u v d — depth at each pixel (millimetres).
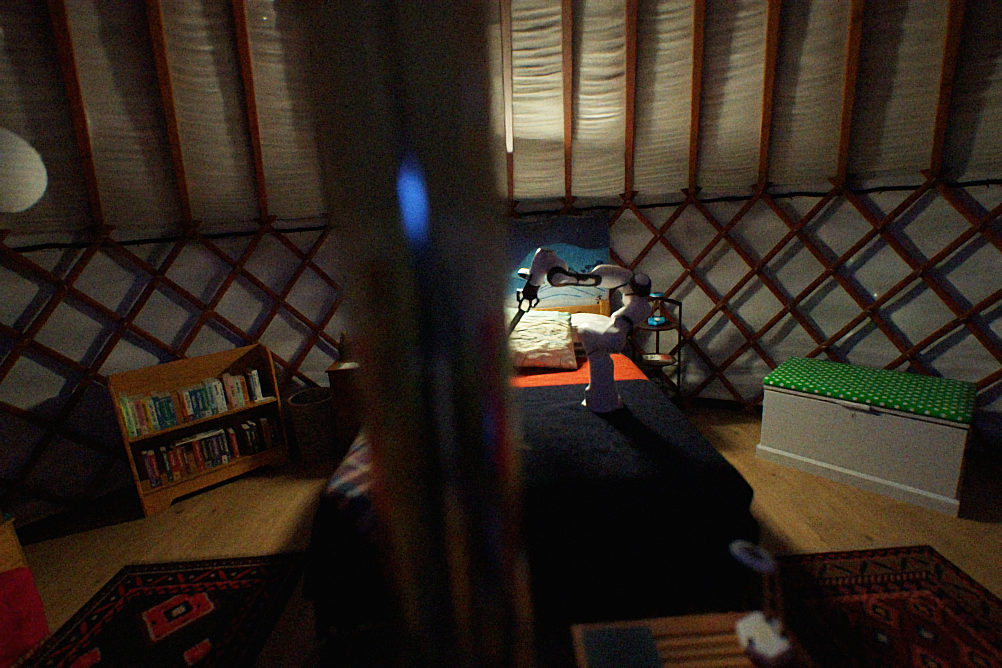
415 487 509
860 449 2442
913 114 2173
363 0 396
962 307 2609
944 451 2200
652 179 3091
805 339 3120
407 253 446
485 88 456
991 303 2485
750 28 1869
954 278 2604
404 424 492
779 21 1780
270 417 3092
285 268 3184
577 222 3317
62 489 2637
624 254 3429
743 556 1059
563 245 3342
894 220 2715
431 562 530
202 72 1838
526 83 2228
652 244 3322
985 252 2497
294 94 2085
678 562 1569
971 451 2721
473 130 448
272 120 2212
